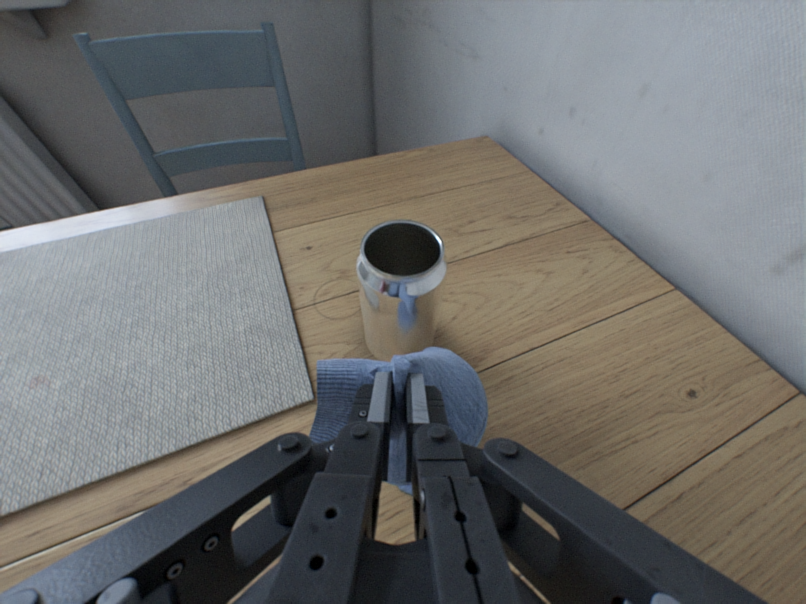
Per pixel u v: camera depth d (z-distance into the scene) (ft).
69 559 0.174
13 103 2.542
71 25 2.366
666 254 1.220
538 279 1.176
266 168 3.758
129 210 1.385
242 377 0.903
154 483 0.746
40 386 0.872
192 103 3.022
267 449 0.267
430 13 2.152
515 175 1.618
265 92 3.192
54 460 0.759
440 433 0.286
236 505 0.216
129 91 1.975
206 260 1.186
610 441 0.825
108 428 0.808
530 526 0.271
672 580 0.171
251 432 0.823
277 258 1.200
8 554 0.656
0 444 0.777
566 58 1.355
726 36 0.887
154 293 1.085
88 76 2.606
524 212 1.427
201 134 3.241
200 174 3.518
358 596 0.164
